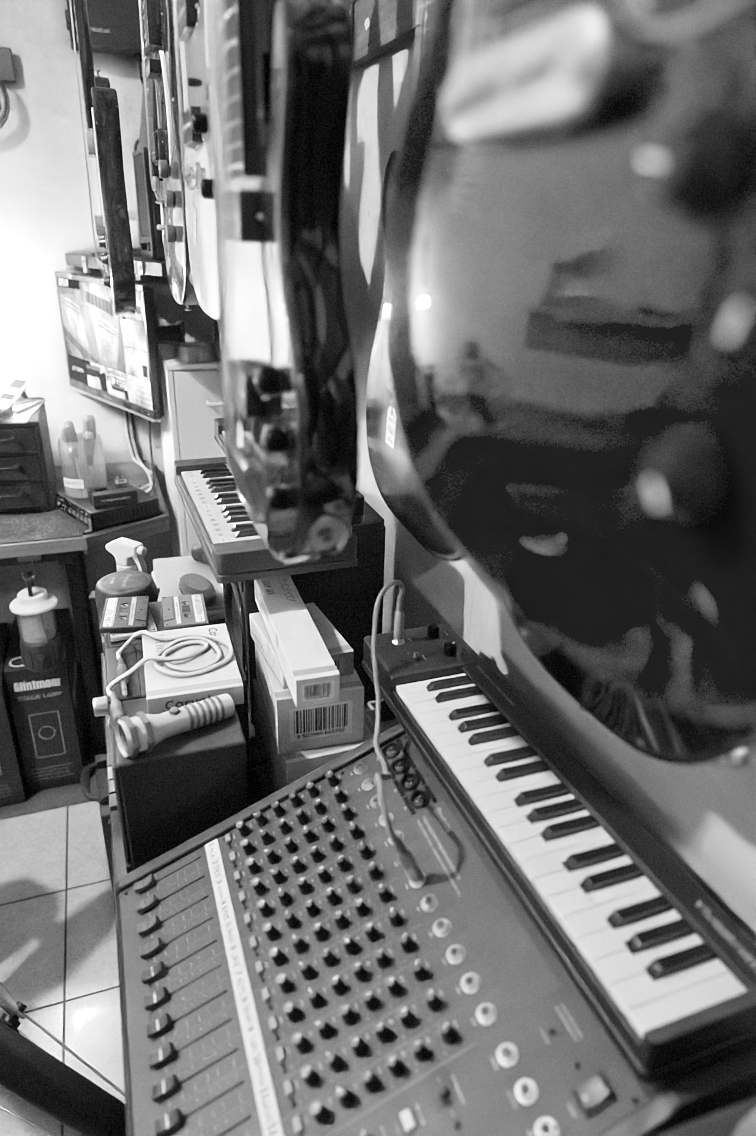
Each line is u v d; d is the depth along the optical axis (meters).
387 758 0.863
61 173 1.981
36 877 1.849
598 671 0.254
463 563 1.057
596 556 0.237
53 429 2.225
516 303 0.255
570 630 0.264
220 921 0.758
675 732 0.486
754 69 0.159
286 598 1.029
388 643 0.954
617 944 0.566
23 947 1.671
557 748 0.765
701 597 0.199
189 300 1.194
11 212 1.977
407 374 0.368
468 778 0.736
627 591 0.227
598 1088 0.527
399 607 0.934
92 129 1.433
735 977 0.550
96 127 1.335
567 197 0.222
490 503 0.301
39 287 2.067
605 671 0.249
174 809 0.876
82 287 1.940
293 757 0.966
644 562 0.216
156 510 1.902
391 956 0.666
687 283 0.182
